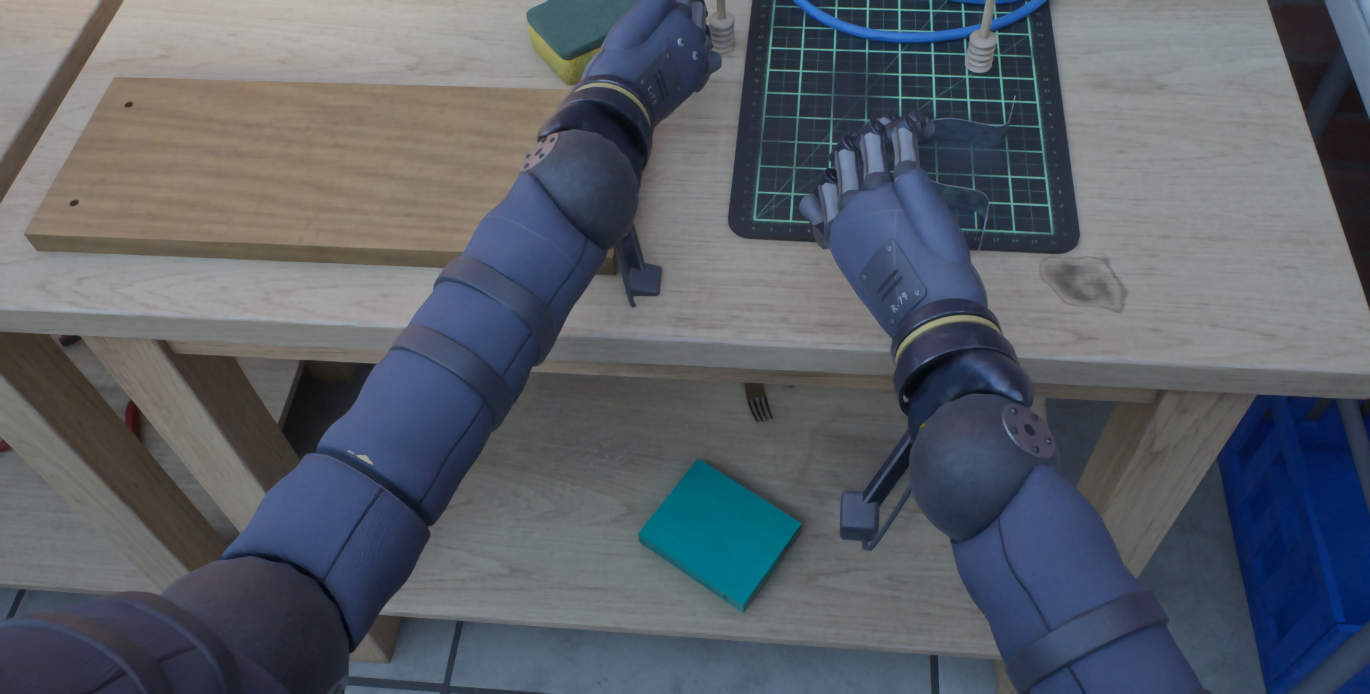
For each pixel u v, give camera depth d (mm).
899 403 580
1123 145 790
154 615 389
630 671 1365
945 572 1250
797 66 849
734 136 813
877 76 838
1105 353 687
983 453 510
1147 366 685
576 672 1368
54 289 757
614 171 630
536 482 1341
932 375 566
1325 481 1461
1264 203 752
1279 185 761
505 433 1384
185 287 753
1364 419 1435
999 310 710
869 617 1223
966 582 520
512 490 1336
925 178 607
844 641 1208
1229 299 707
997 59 843
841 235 635
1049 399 1565
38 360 946
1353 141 1256
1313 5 1123
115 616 372
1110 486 897
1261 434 1473
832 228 645
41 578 1297
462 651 1390
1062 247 733
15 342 917
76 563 1307
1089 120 806
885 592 1239
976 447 512
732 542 1259
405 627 1413
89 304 748
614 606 1244
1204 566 1410
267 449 1029
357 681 1376
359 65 879
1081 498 506
